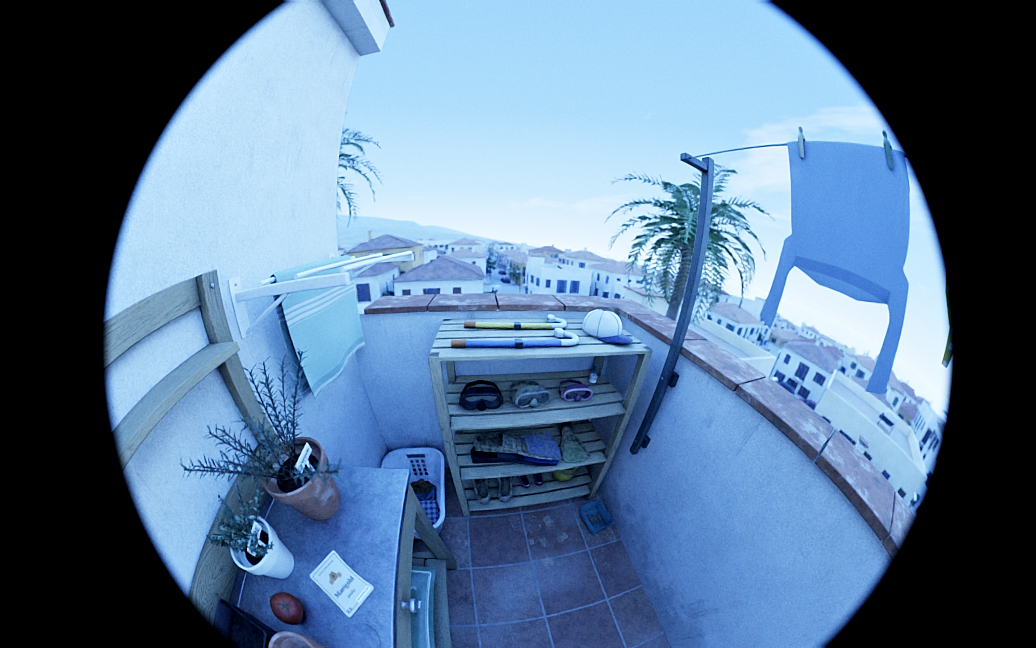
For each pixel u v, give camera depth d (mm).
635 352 782
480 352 694
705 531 503
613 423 1170
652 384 879
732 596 286
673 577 557
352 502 370
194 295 147
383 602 203
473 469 956
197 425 148
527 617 606
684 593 470
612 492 1125
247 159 184
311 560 215
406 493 437
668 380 749
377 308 872
